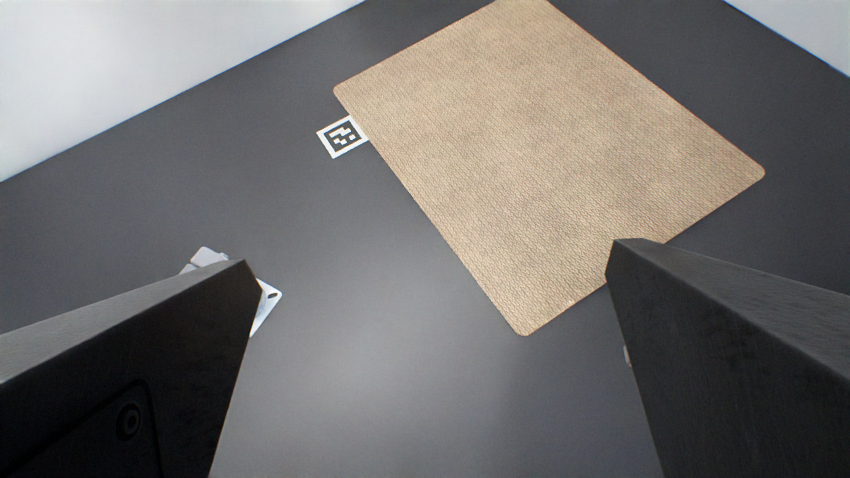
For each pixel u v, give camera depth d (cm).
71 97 68.8
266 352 54.8
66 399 5.6
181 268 61.3
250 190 65.9
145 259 62.6
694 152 60.2
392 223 60.8
